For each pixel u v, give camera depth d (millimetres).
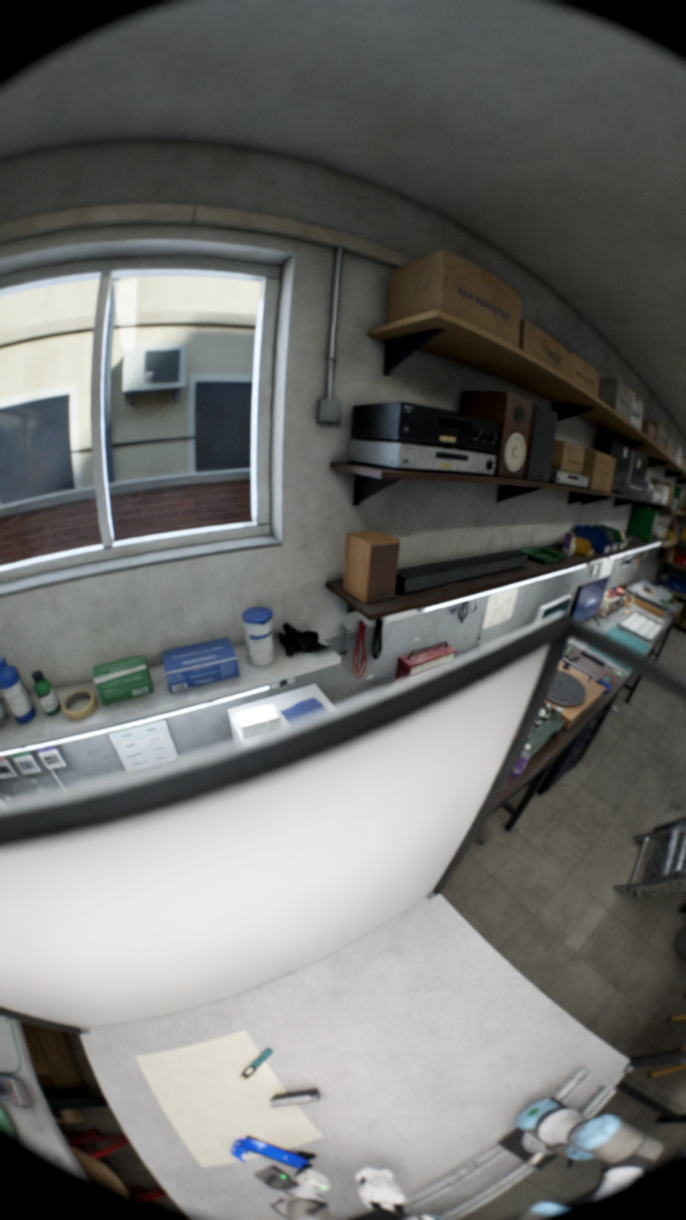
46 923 170
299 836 316
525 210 624
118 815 171
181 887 253
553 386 1134
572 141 248
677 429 3027
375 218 690
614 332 1375
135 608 857
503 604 1860
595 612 2402
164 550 921
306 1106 255
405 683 306
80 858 178
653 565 4059
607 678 1766
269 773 225
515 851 1605
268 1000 530
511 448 1077
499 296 744
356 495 1101
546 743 1357
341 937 626
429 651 1438
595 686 1605
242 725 966
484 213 702
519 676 448
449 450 914
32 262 342
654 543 2691
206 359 3384
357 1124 211
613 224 521
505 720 488
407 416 806
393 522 1230
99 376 638
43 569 740
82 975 220
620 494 1850
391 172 550
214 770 211
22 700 627
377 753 325
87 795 166
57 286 1933
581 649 2079
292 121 315
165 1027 383
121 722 747
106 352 2633
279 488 978
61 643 758
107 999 272
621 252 652
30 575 720
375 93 222
